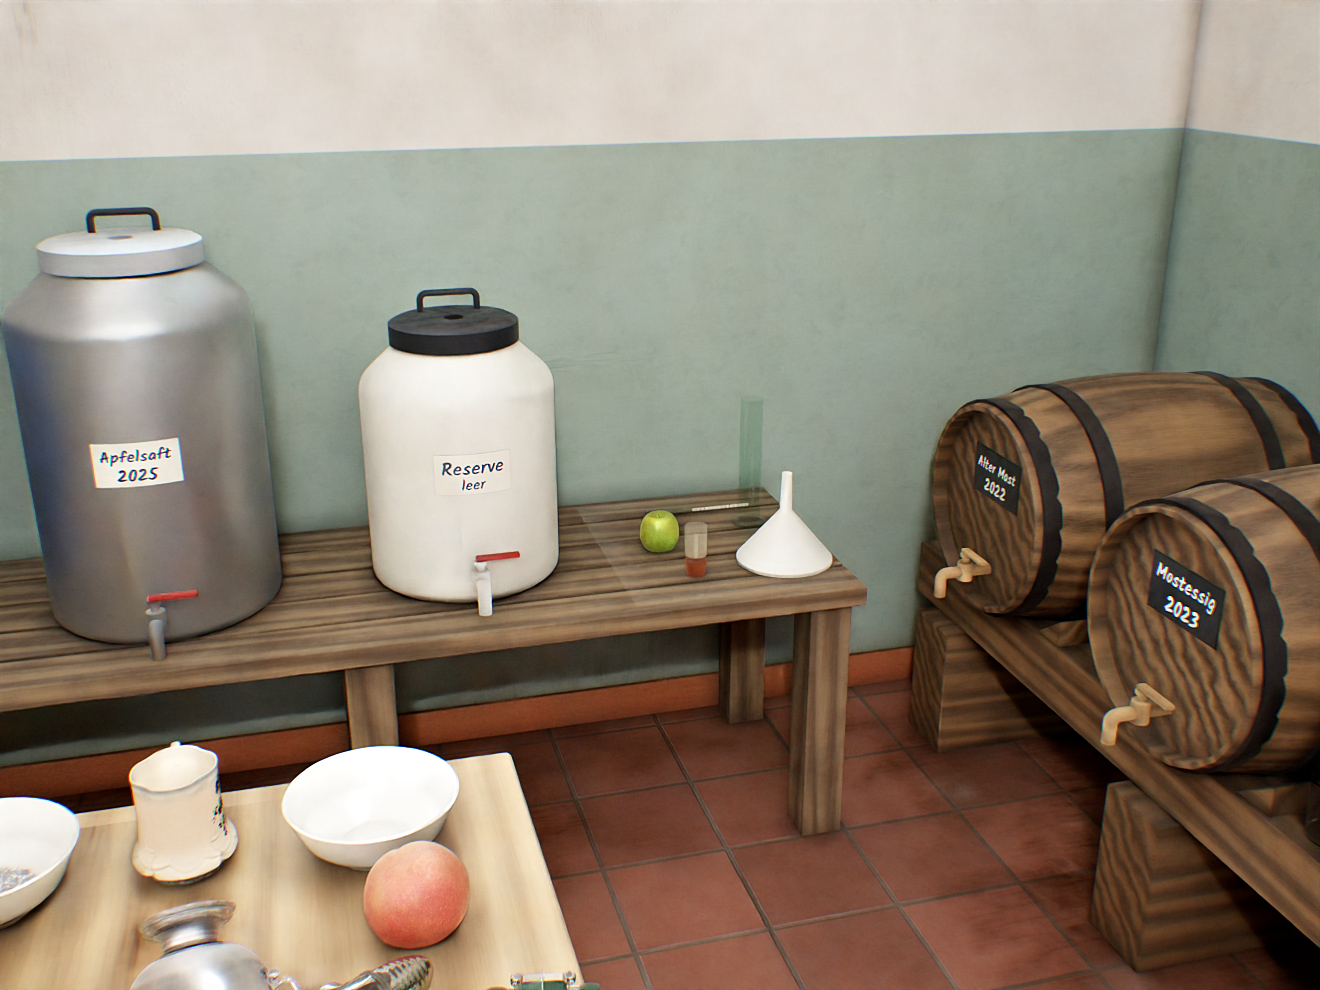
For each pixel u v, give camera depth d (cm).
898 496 295.9
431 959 101.4
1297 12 249.8
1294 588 179.5
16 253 231.4
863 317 278.9
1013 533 242.4
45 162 227.9
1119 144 281.4
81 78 225.1
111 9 222.8
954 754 279.8
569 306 261.1
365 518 264.5
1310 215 251.5
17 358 201.2
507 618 223.2
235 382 210.4
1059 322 292.0
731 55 253.1
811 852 247.3
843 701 244.2
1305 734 183.3
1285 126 255.6
